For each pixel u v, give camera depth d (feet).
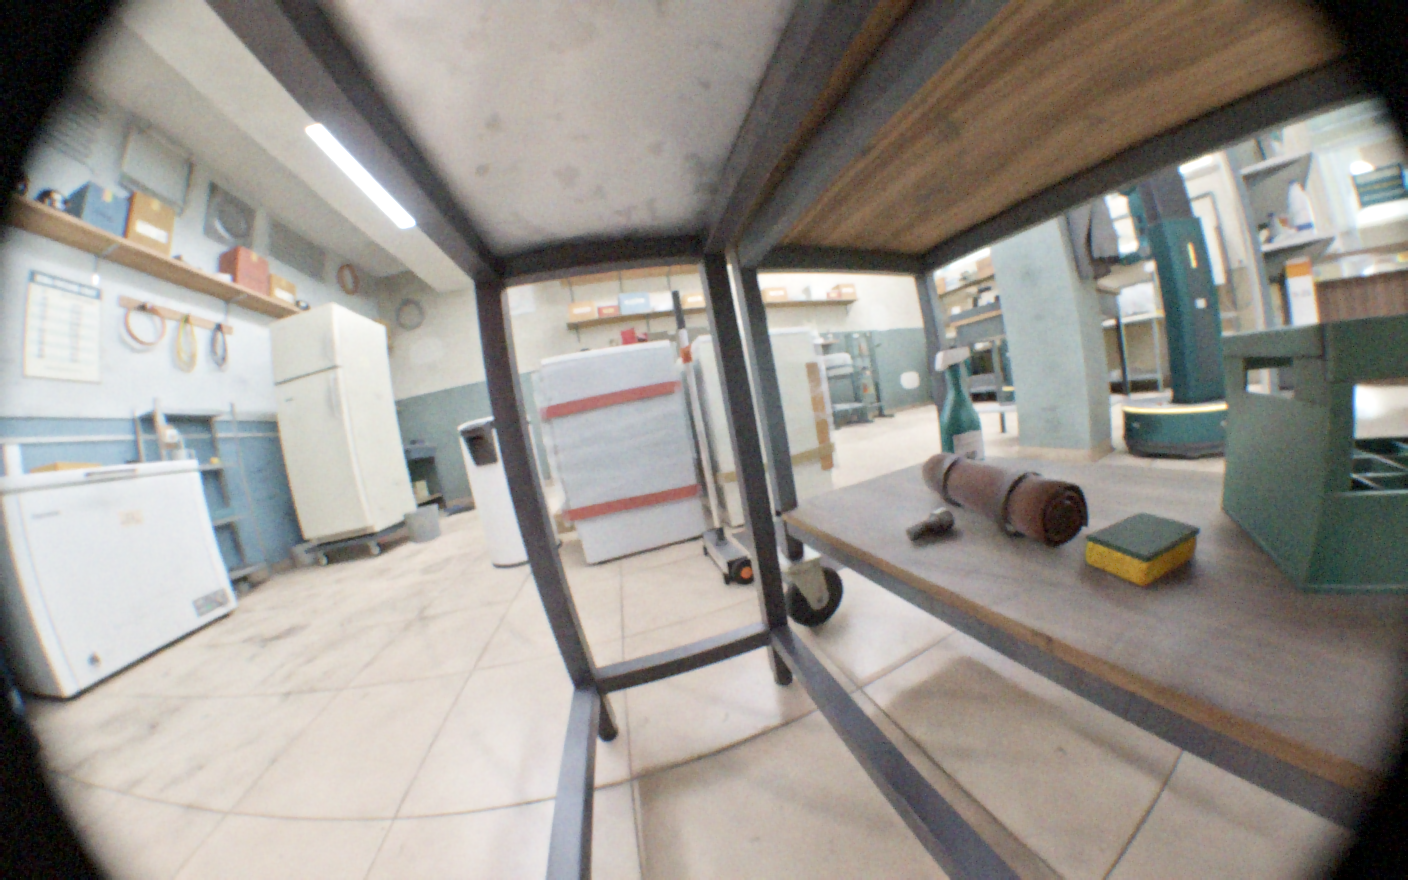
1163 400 3.350
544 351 13.447
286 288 5.916
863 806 1.009
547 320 13.401
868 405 16.452
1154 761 0.651
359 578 4.667
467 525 8.172
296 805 0.839
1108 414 4.009
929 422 11.983
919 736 1.254
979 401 16.426
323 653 2.346
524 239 1.244
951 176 1.358
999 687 1.353
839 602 2.338
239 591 3.931
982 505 1.256
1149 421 3.264
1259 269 1.732
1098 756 0.803
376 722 1.578
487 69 0.503
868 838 0.876
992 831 0.742
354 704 1.717
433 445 11.934
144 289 2.407
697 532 4.613
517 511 1.394
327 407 5.490
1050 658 0.640
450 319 12.188
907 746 1.223
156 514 2.114
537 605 3.303
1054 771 0.844
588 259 1.417
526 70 0.540
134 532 1.737
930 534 1.367
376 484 6.411
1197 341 2.613
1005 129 0.980
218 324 4.221
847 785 1.120
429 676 2.133
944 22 0.489
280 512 5.845
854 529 1.623
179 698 1.200
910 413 16.781
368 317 10.533
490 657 2.403
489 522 4.502
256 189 4.626
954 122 0.980
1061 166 1.167
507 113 0.642
